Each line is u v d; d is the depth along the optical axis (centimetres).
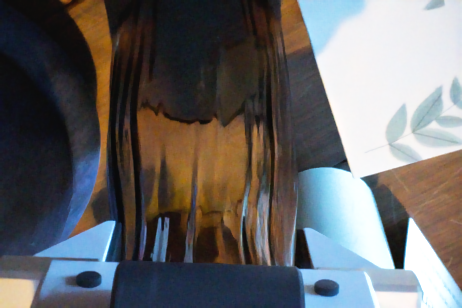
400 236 51.8
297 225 45.4
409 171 49.3
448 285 52.7
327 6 29.7
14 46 40.1
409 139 32.7
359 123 32.3
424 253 51.1
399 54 30.8
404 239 51.9
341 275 23.1
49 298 21.3
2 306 24.3
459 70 31.2
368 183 49.6
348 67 31.0
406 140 32.7
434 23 30.2
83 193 44.6
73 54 44.7
